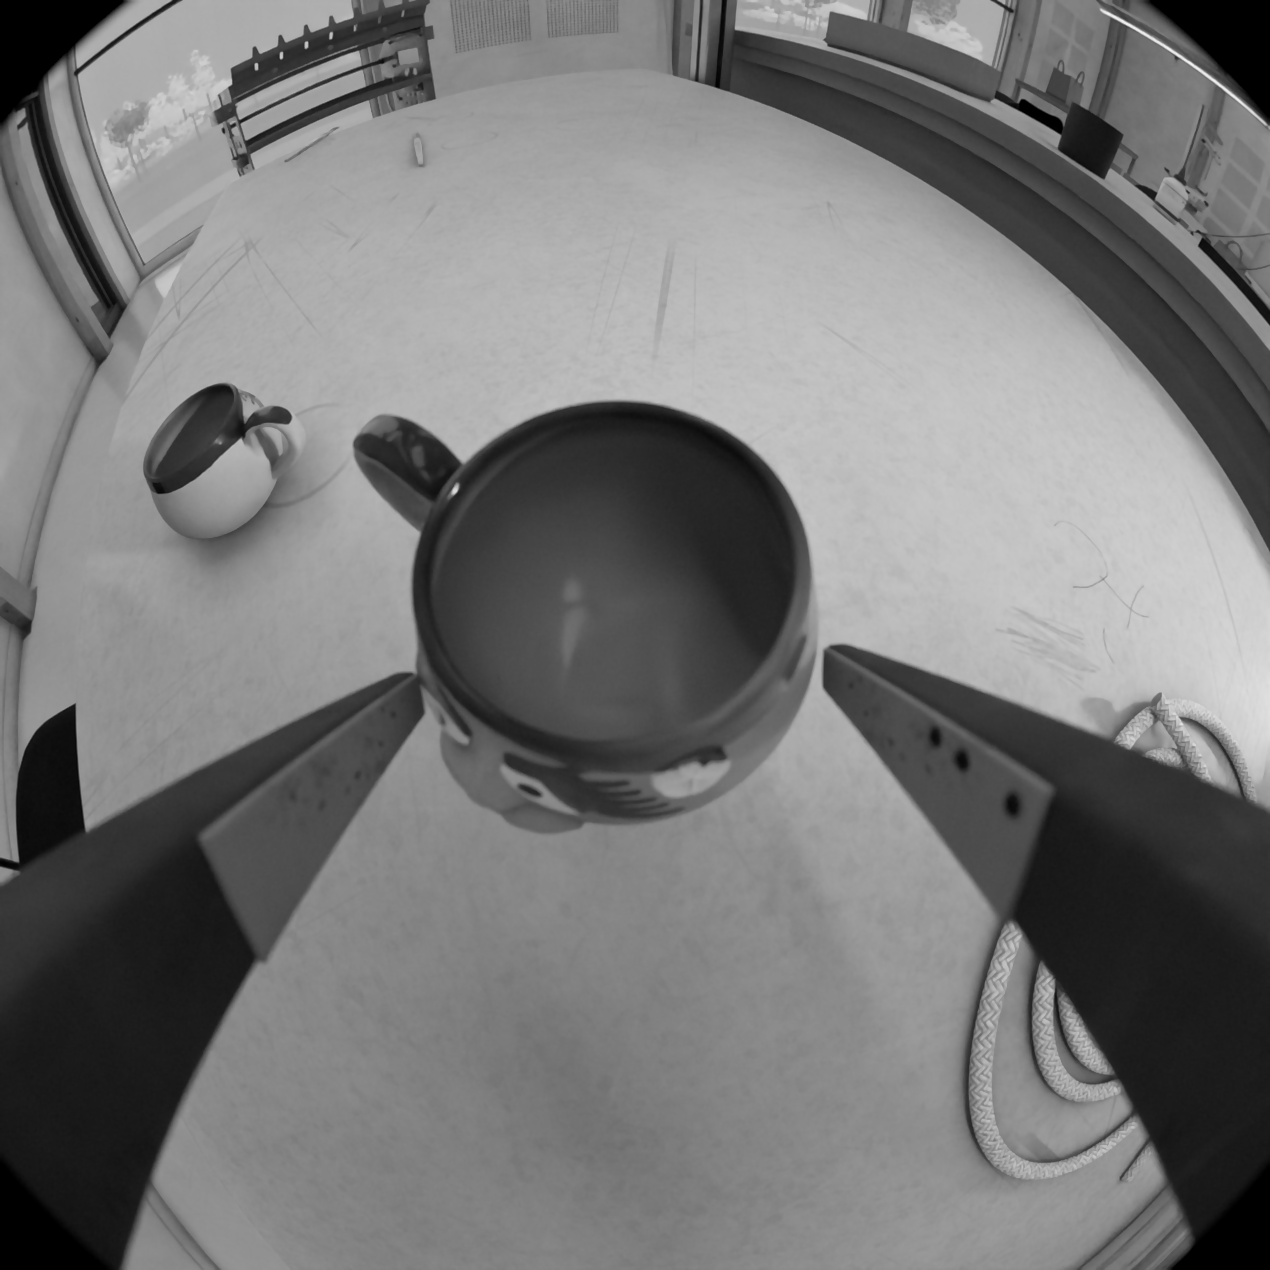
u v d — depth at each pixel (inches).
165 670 8.09
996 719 2.17
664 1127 5.67
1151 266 11.84
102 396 58.10
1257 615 8.98
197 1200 17.23
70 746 17.15
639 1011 6.40
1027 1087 5.39
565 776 3.17
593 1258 4.50
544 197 14.55
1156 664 8.34
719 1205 5.02
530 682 5.13
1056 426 10.82
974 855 1.97
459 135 19.19
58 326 46.26
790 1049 6.13
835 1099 5.75
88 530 46.12
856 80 18.86
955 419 10.54
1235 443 12.35
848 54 18.88
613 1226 4.85
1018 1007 6.07
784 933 6.81
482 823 7.36
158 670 8.08
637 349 10.97
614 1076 6.01
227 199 20.20
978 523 9.43
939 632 8.53
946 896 6.91
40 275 34.68
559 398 10.35
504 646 5.09
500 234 13.39
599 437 4.12
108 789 7.10
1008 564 9.10
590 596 5.48
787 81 23.74
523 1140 5.52
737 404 10.34
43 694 37.49
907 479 9.76
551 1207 4.99
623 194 14.57
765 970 6.61
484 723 2.99
